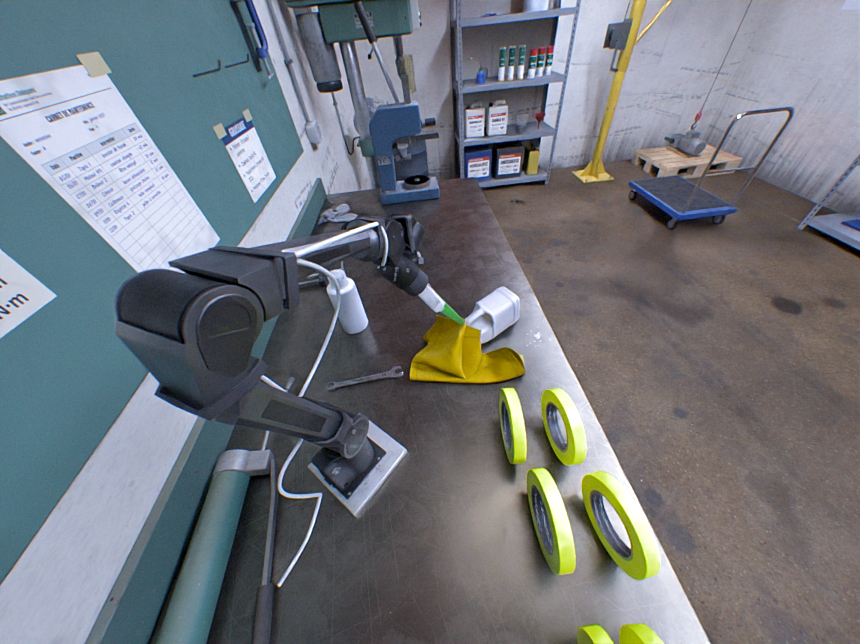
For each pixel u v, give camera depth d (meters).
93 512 0.385
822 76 2.549
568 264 2.353
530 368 0.671
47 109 0.371
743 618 0.973
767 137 2.996
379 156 1.216
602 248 2.467
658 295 2.035
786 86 2.797
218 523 0.459
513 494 0.500
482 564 0.440
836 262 2.125
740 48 3.073
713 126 3.515
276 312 0.262
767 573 1.043
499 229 1.103
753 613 0.979
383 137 1.170
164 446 0.493
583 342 1.807
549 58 2.734
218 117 0.705
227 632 0.411
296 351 0.762
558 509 0.376
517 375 0.641
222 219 0.674
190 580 0.409
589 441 0.550
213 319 0.212
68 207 0.381
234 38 0.816
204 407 0.234
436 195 1.320
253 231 0.831
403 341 0.757
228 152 0.726
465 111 2.933
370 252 0.415
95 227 0.409
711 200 2.539
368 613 0.413
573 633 0.385
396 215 0.507
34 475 0.319
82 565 0.368
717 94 3.343
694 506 1.193
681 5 2.803
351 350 0.750
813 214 2.332
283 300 0.290
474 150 3.183
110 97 0.452
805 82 2.662
